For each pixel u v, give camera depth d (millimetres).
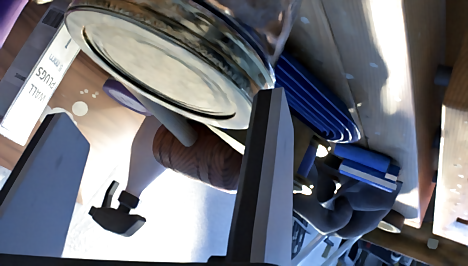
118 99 615
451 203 413
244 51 143
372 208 462
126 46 160
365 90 290
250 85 149
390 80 263
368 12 213
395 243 1365
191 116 205
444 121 275
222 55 138
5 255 92
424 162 403
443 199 413
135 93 453
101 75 617
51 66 395
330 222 486
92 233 766
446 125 278
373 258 3341
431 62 294
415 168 375
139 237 882
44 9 507
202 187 1023
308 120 332
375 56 247
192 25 134
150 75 180
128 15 132
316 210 490
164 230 948
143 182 647
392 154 371
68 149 149
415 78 258
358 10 216
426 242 1326
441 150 317
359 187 466
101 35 162
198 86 165
